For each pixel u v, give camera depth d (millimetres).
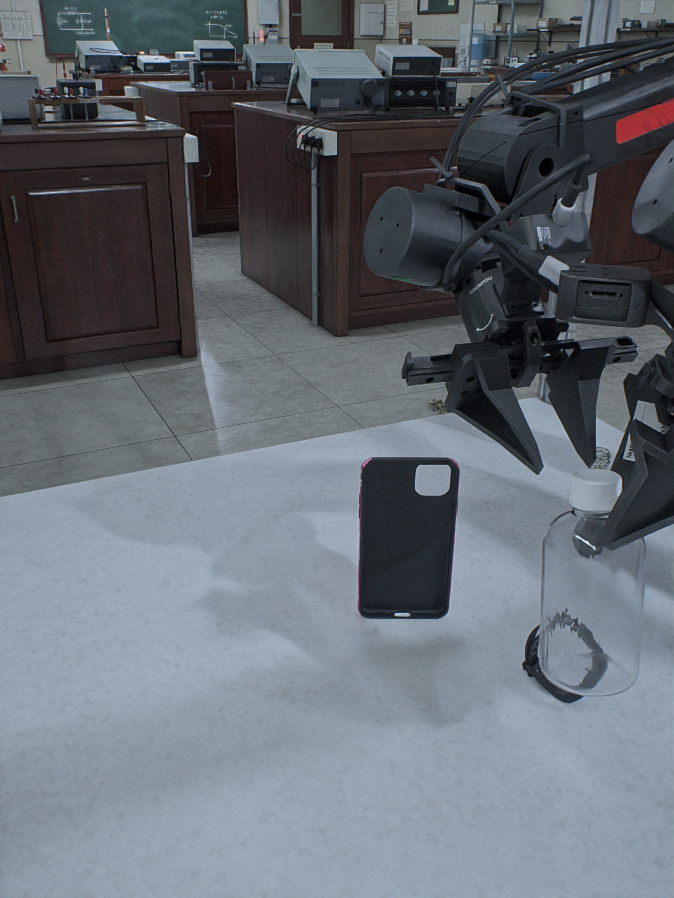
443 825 546
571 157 594
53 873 512
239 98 5342
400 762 593
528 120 580
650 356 3548
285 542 849
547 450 1046
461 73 8564
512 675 675
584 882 510
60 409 2983
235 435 2804
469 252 592
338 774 583
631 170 4116
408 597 739
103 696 649
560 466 1007
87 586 778
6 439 2758
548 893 503
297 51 3919
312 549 838
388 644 708
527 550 841
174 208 3208
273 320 3945
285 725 624
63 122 3249
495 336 563
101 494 934
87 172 3011
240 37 13202
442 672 678
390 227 584
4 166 2899
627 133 613
